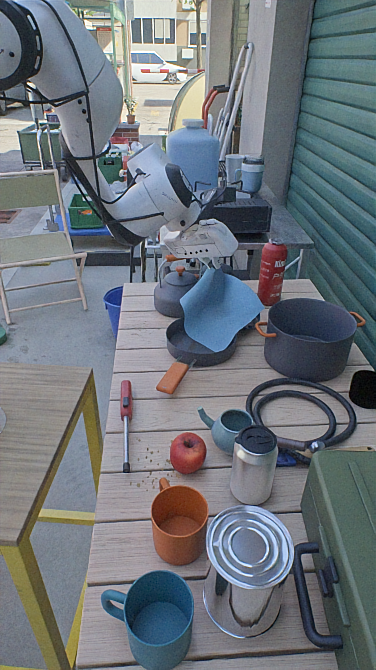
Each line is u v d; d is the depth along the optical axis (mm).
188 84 7554
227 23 4674
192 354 962
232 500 686
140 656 480
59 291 2801
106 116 648
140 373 959
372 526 518
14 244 2502
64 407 873
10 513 670
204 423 829
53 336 2351
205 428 822
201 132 1782
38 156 5087
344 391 917
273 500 687
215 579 492
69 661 979
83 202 3594
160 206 807
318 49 1955
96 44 606
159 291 1164
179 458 698
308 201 2121
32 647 1120
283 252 1139
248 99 2687
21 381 941
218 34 4723
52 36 556
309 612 510
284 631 531
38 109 12049
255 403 879
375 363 1467
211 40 4749
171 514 646
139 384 926
